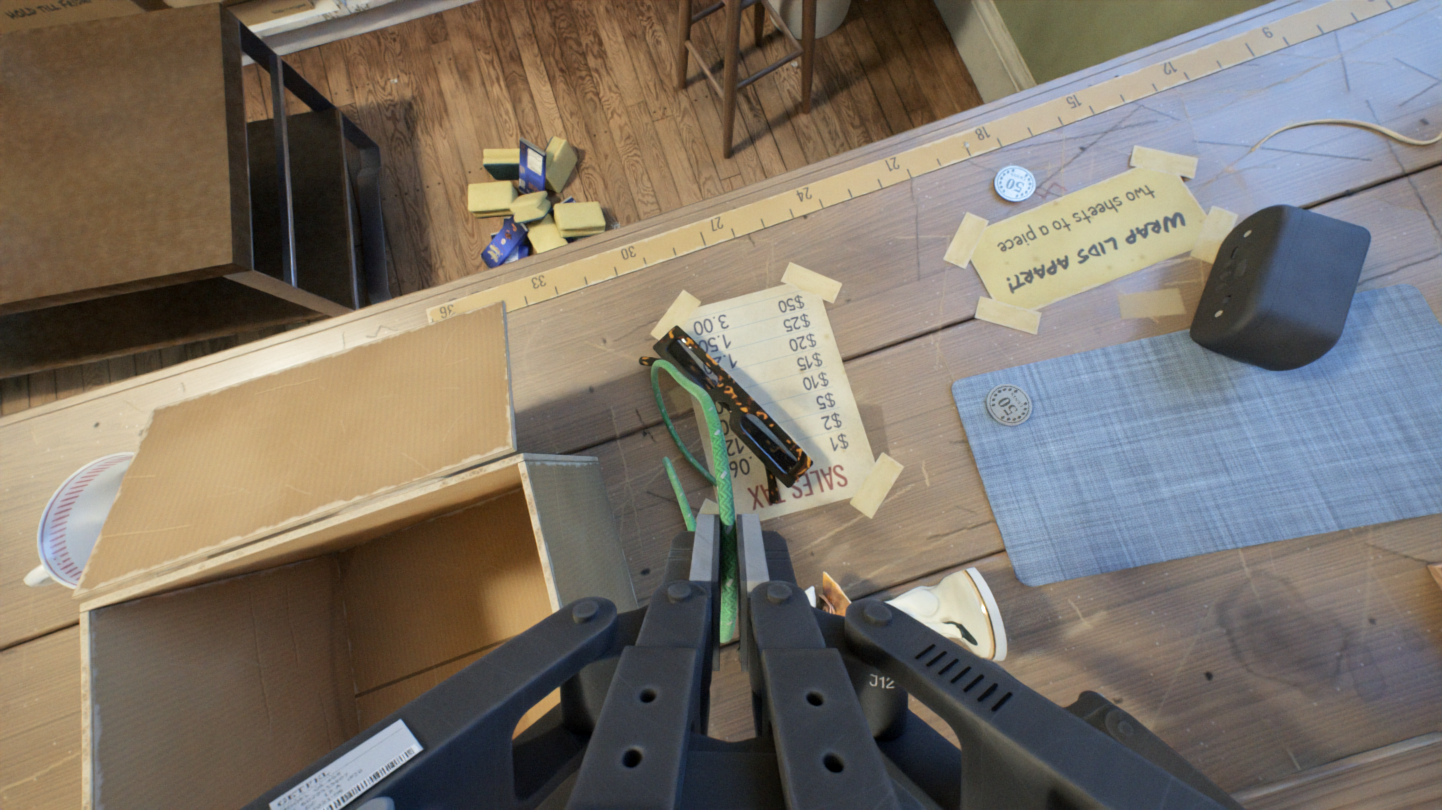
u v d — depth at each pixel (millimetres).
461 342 259
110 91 1008
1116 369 345
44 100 1008
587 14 1540
